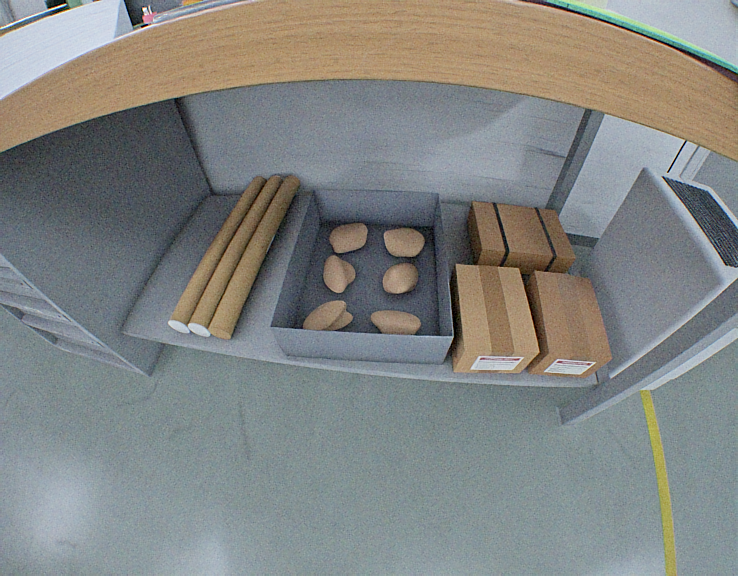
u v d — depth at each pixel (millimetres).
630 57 100
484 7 100
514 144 908
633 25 95
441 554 599
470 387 857
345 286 762
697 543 503
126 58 120
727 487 575
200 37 116
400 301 778
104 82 130
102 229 635
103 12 255
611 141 816
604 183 948
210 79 136
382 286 806
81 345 857
